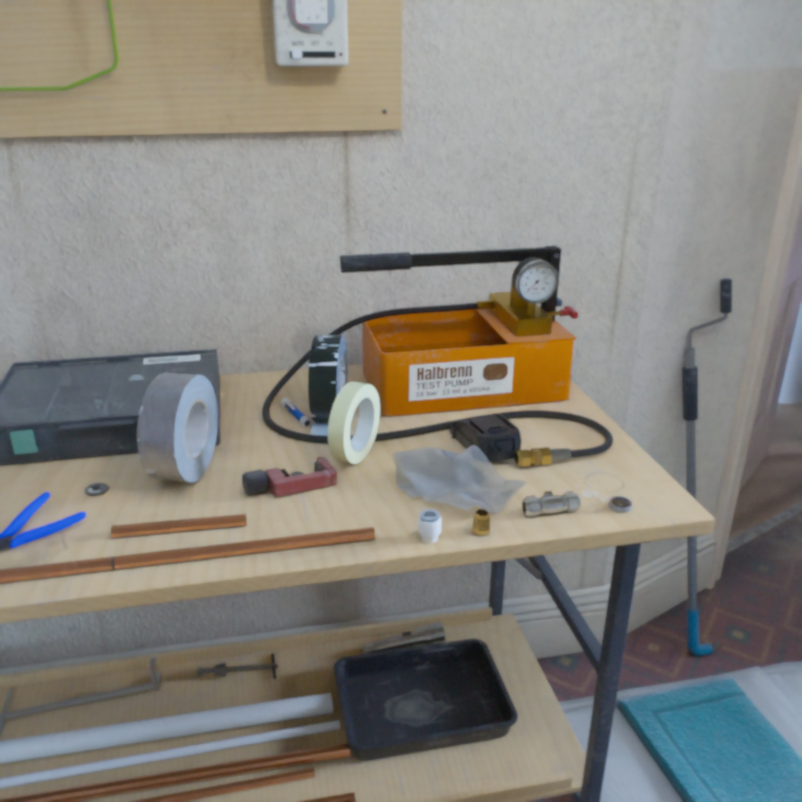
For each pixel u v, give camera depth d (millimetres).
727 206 1645
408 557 937
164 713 1453
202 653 1569
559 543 975
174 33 1213
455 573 1782
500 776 1330
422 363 1249
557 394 1324
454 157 1396
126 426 1142
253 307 1433
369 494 1063
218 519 982
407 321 1420
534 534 978
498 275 1505
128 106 1242
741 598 2130
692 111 1478
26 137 1245
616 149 1450
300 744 1389
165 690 1504
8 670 1635
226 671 1526
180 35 1216
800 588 2170
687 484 1808
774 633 2005
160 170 1305
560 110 1400
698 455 1933
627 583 1092
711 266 1687
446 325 1439
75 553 940
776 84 1597
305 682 1523
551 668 1892
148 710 1459
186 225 1350
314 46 1219
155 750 1377
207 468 1126
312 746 1386
